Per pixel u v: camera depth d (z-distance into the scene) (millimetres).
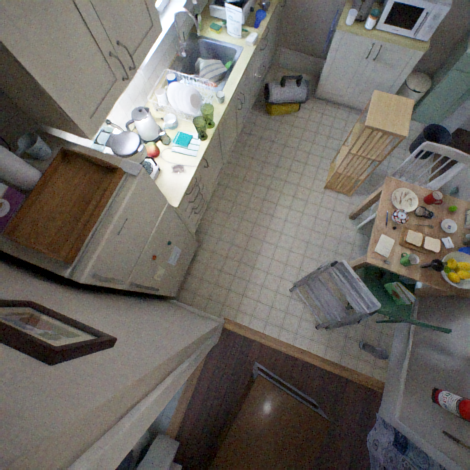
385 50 2302
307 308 2384
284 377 2217
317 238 2581
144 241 1398
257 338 2305
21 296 695
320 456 2052
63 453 300
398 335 2251
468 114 2674
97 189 1104
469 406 1332
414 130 2954
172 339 891
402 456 1675
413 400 1849
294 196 2717
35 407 295
